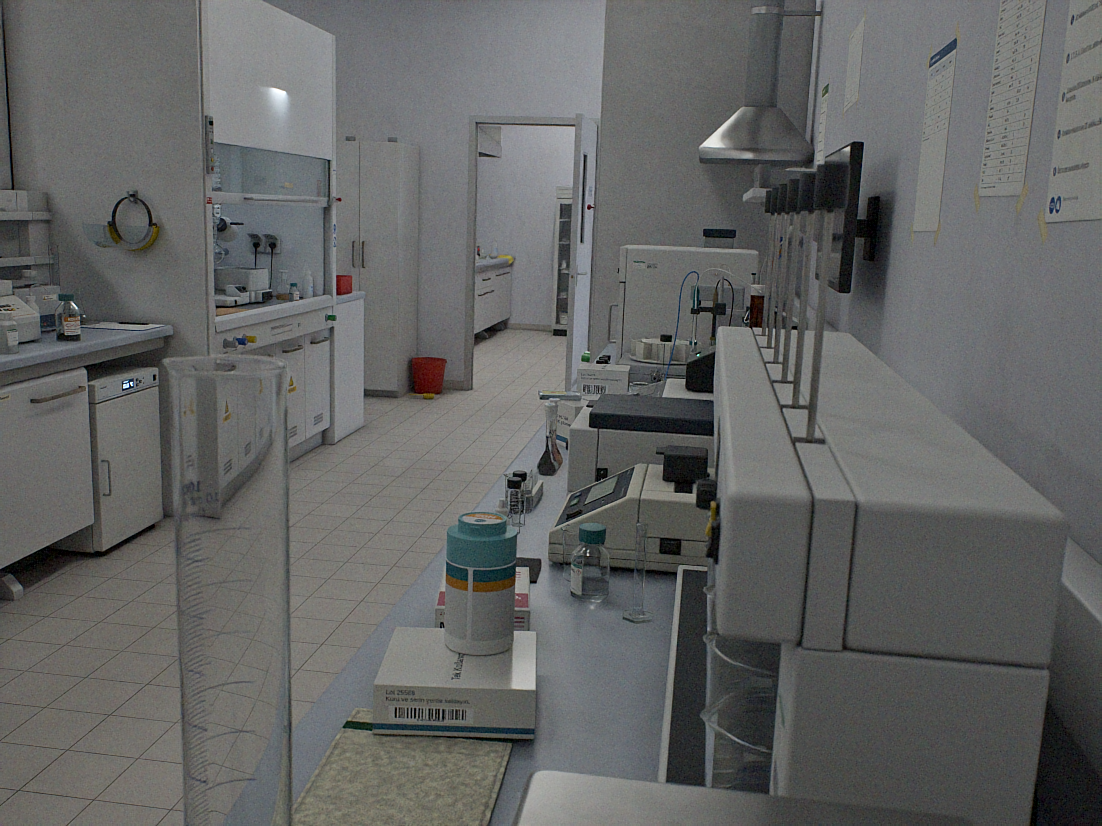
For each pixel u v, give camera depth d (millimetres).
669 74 4312
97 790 2574
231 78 4692
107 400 4186
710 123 4322
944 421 823
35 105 4549
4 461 3591
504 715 1092
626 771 1052
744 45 4247
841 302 2796
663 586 1581
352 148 7654
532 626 1410
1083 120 1032
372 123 8152
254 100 4938
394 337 7867
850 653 597
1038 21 1200
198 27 4388
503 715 1092
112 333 4261
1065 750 975
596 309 4536
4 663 3248
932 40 1807
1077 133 1046
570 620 1436
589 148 7494
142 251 4596
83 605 3730
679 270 3653
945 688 591
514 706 1090
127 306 4655
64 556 4228
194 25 4377
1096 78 1003
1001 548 572
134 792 2571
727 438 735
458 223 8191
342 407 6495
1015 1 1301
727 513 594
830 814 511
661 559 1616
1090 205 998
